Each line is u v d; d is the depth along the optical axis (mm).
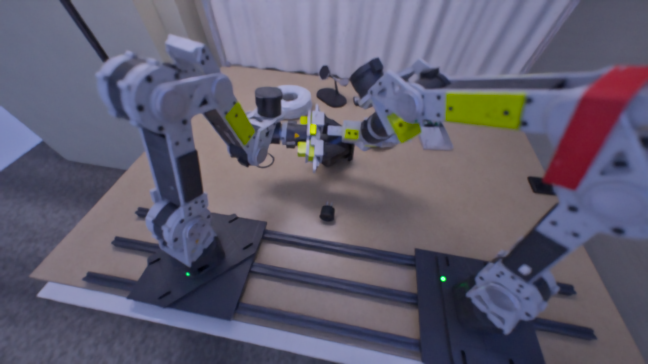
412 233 629
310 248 596
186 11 1036
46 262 559
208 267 517
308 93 921
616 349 485
